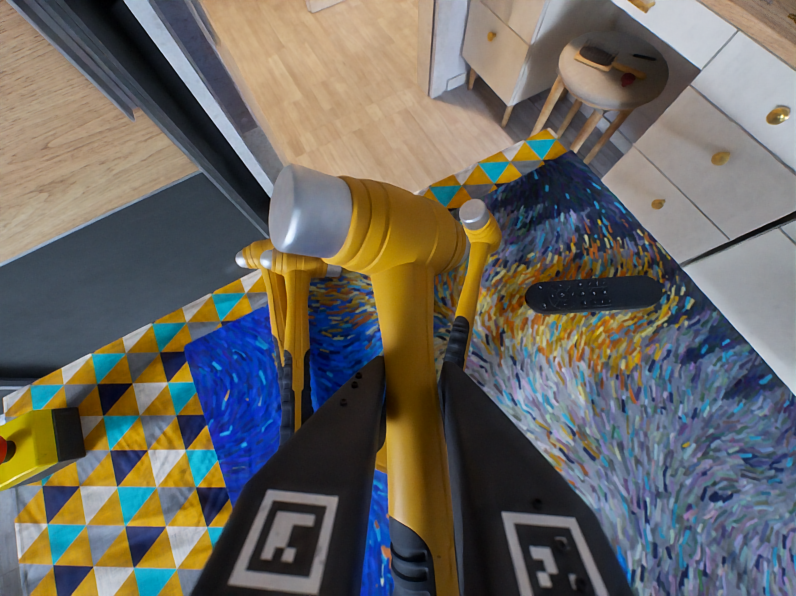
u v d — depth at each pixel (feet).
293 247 0.328
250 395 1.232
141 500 1.131
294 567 0.191
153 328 1.348
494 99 4.914
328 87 5.197
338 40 5.576
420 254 0.409
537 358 1.217
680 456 1.082
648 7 2.200
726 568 0.971
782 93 1.878
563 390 1.175
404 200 0.380
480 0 3.710
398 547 0.351
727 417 1.113
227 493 1.125
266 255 1.181
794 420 1.092
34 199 1.746
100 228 2.118
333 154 4.724
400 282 0.398
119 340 1.339
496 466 0.269
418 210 0.392
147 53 1.806
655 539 1.004
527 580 0.192
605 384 1.174
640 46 3.091
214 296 1.382
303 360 1.081
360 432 0.298
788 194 2.076
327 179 0.331
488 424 0.319
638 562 0.986
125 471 1.166
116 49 1.354
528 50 3.449
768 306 2.606
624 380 1.175
